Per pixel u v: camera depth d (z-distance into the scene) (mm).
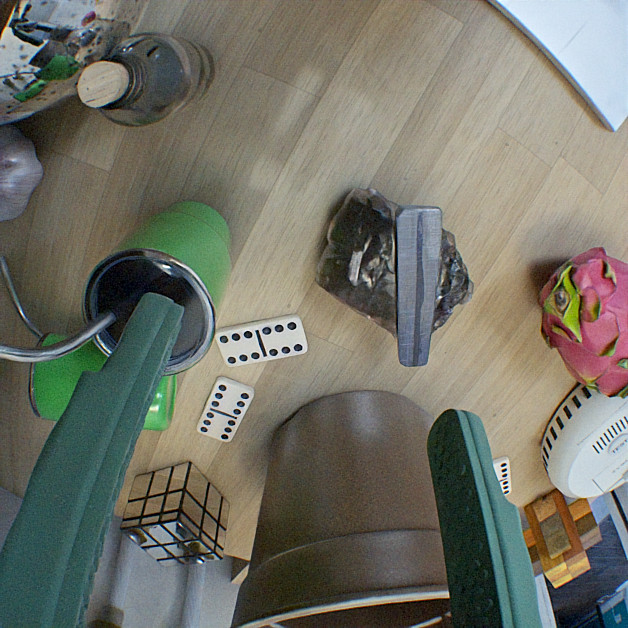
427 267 210
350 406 279
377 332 274
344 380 292
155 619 355
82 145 214
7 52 101
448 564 102
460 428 126
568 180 222
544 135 210
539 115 204
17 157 185
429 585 156
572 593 2792
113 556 392
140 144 216
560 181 223
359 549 178
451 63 194
